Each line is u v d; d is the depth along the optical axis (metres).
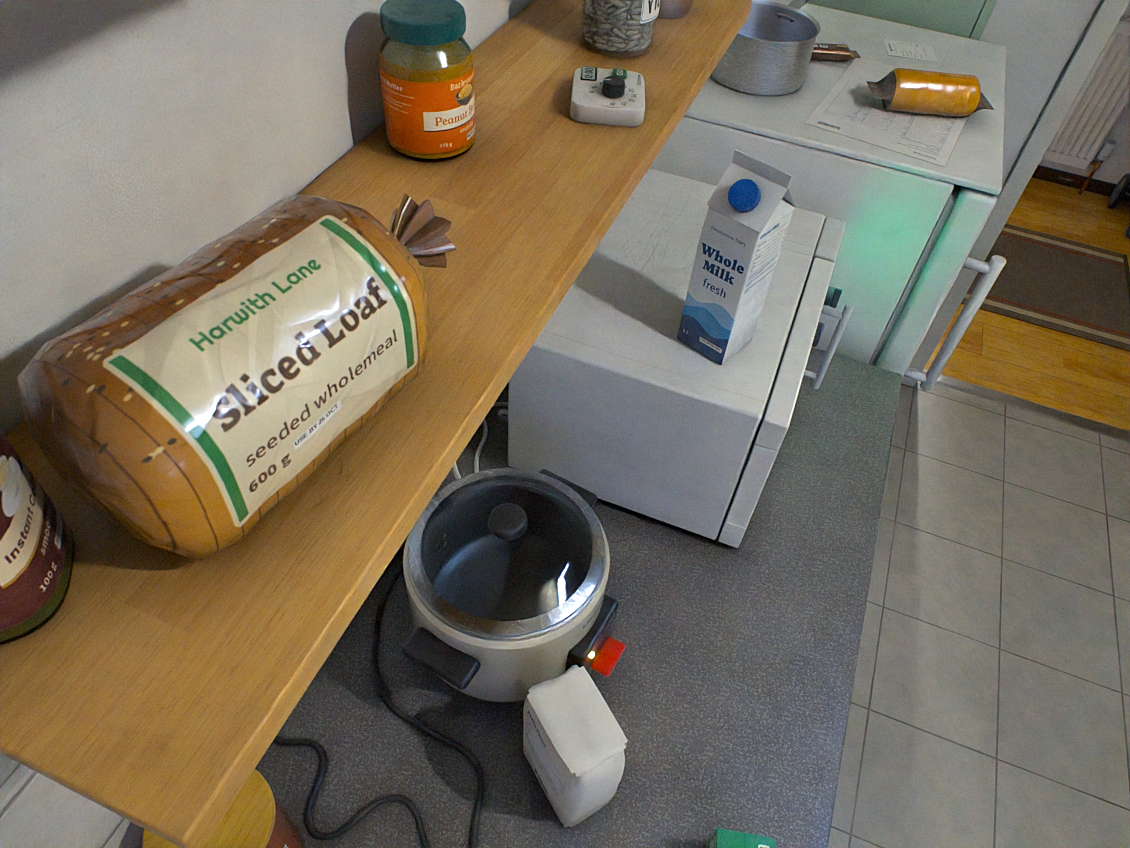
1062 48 1.848
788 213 0.808
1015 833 1.707
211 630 0.374
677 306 0.985
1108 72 3.197
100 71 0.431
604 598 0.876
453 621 0.773
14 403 0.448
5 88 0.385
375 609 0.966
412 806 0.813
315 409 0.387
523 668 0.814
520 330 0.533
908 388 2.633
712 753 0.877
